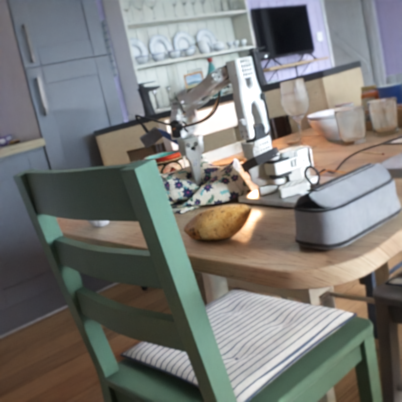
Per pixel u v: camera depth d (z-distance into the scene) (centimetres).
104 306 89.3
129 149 251.8
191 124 99.0
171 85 377.5
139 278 76.3
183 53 380.4
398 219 70.3
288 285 62.7
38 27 253.4
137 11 355.6
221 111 172.0
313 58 485.7
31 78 252.0
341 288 227.1
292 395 86.9
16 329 258.9
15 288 251.6
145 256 73.7
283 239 73.3
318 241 64.8
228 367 91.7
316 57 488.7
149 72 364.6
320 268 60.6
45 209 88.9
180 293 70.0
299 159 93.5
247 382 86.5
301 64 462.3
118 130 251.7
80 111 271.0
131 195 67.5
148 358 102.7
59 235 96.8
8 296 249.4
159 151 265.2
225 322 109.1
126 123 247.8
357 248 63.7
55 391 192.5
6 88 273.9
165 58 369.7
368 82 580.7
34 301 265.0
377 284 161.5
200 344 72.7
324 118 142.3
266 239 75.0
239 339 100.6
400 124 142.0
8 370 217.1
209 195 100.7
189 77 347.5
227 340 101.2
